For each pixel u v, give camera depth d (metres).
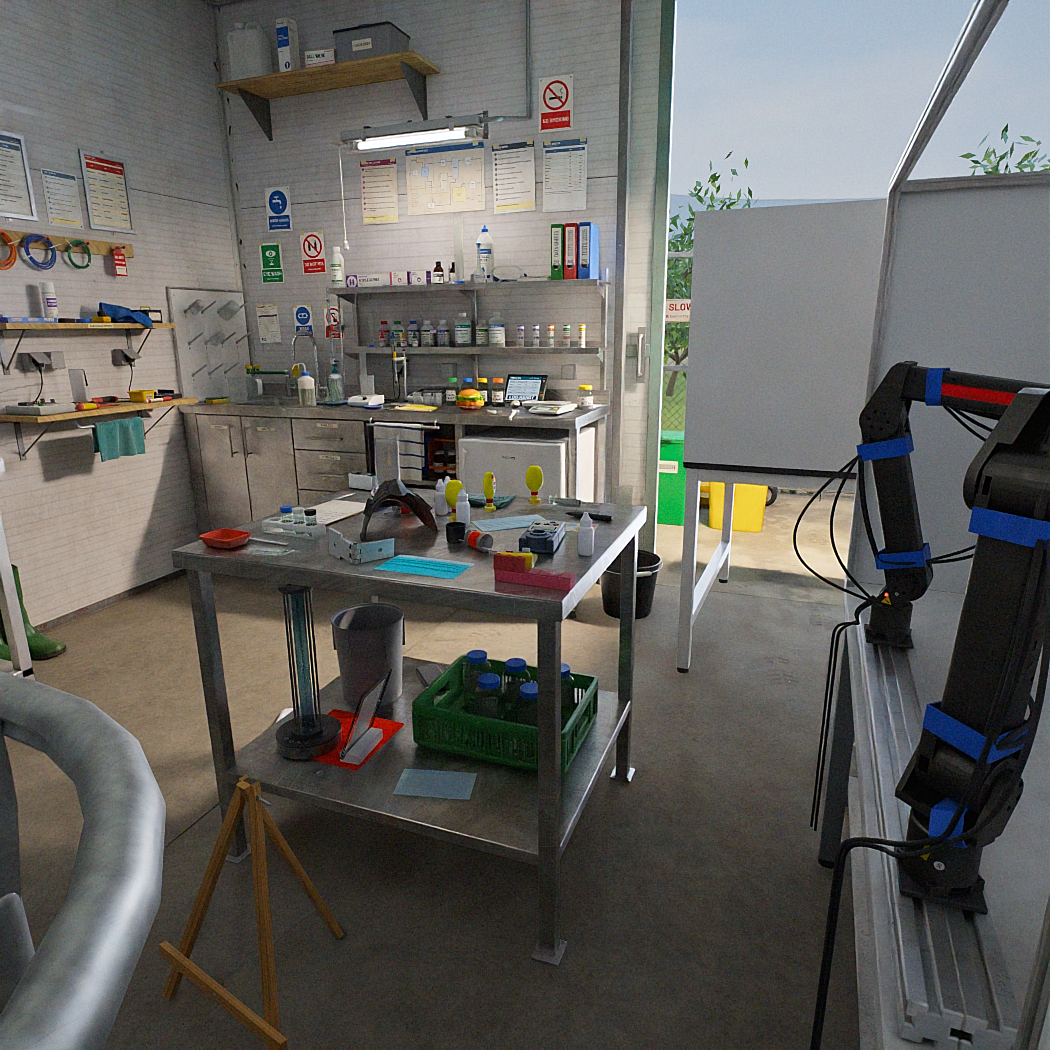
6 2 2.740
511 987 1.405
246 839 1.823
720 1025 1.323
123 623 3.186
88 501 3.254
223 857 1.315
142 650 2.913
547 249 3.359
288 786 1.630
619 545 1.622
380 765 1.707
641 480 3.581
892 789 0.803
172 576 3.738
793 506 5.143
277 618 3.227
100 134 3.152
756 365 2.300
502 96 3.260
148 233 3.427
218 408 3.585
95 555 3.310
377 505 1.720
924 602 1.451
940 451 1.449
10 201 2.819
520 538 1.501
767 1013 1.345
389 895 1.638
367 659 1.918
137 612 3.310
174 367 3.638
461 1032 1.315
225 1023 1.335
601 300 3.286
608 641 2.959
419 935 1.528
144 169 3.375
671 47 3.055
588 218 3.258
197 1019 1.343
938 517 1.480
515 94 3.238
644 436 3.520
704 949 1.487
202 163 3.690
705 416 2.402
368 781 1.646
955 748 0.645
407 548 1.544
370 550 1.450
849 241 2.113
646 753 2.177
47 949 0.135
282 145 3.719
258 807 1.265
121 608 3.359
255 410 3.505
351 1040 1.301
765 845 1.784
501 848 1.443
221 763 1.685
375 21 3.384
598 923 1.555
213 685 1.629
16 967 0.249
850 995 1.379
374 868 1.721
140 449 3.204
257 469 3.602
